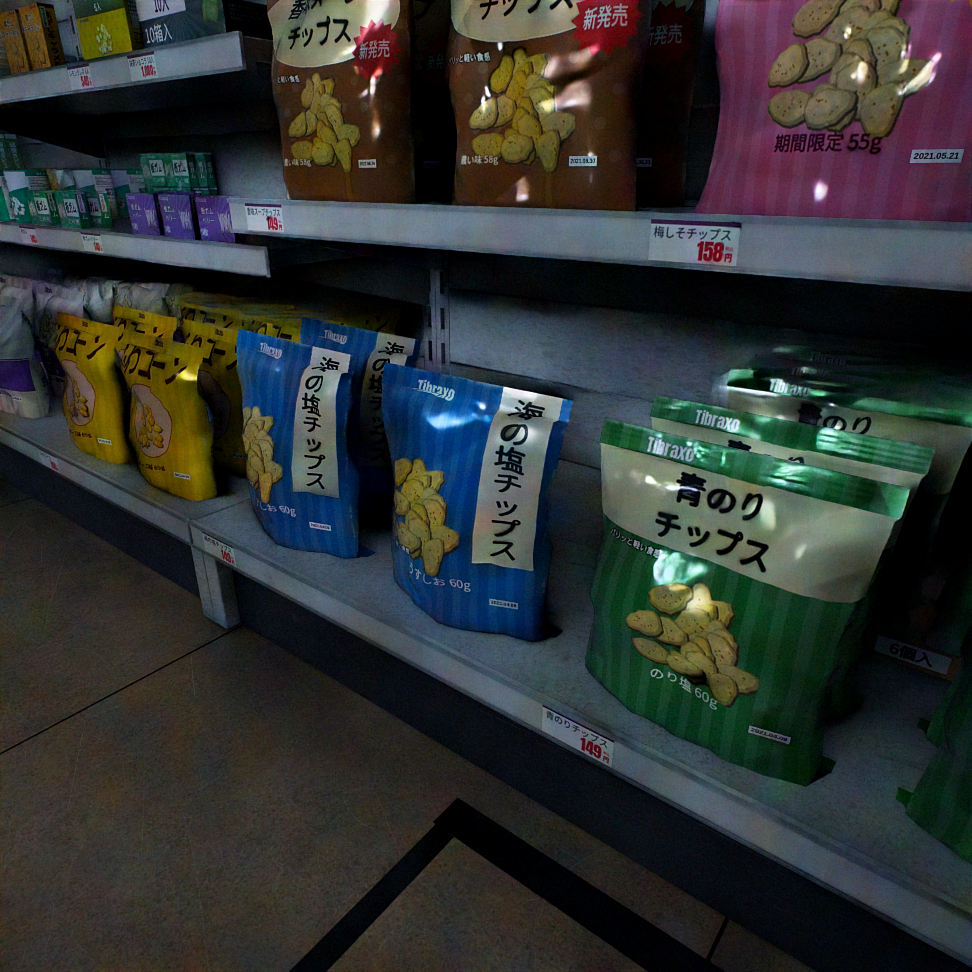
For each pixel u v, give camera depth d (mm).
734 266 427
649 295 797
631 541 463
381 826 585
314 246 813
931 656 532
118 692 735
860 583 382
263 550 711
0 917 511
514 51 499
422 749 664
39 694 731
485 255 918
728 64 436
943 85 361
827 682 408
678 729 474
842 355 629
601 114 479
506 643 570
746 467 418
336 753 659
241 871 546
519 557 543
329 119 617
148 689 740
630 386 848
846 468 445
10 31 987
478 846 567
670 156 551
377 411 715
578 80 480
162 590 917
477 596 567
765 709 420
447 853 562
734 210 452
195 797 611
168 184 1196
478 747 619
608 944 495
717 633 423
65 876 541
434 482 560
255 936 499
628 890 533
